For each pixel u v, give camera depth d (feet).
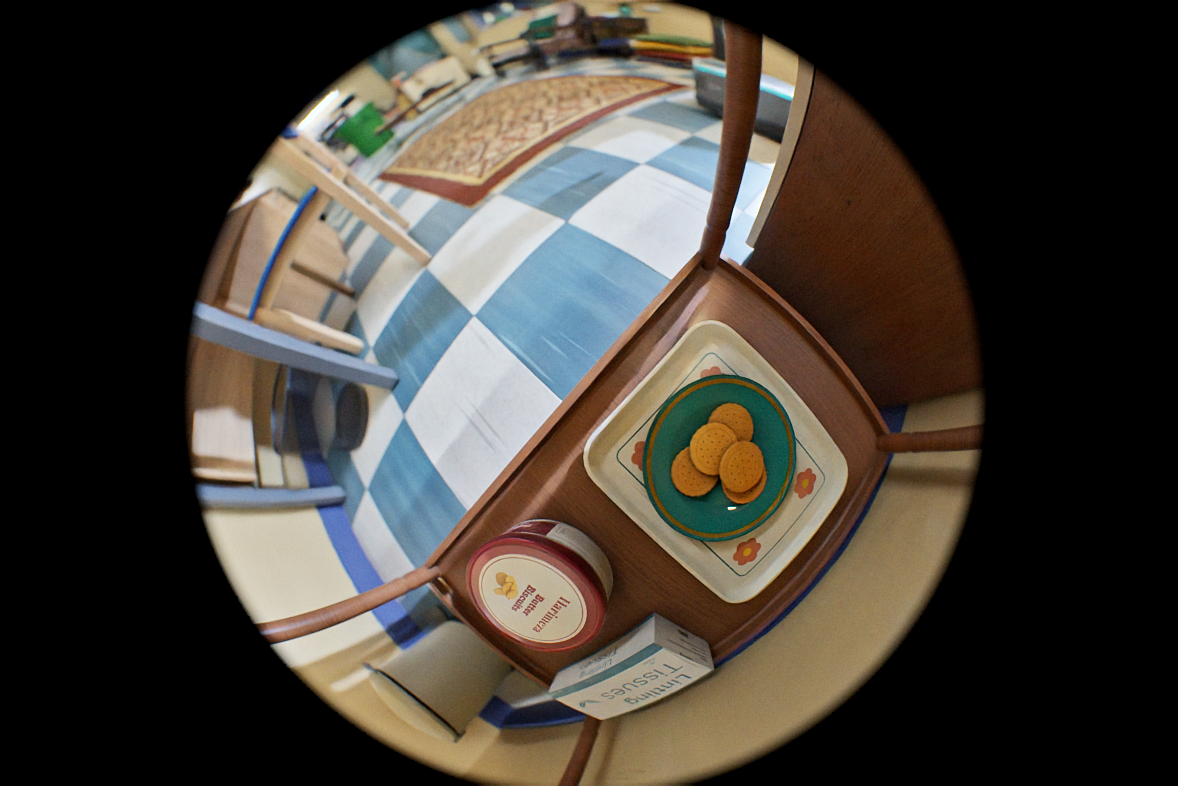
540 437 0.993
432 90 2.708
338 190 0.796
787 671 0.372
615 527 0.952
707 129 1.608
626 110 1.881
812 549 0.723
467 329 1.735
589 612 0.690
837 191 0.414
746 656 0.657
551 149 1.942
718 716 0.366
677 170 1.584
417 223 2.216
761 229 0.958
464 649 1.071
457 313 1.784
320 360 1.075
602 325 1.517
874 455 0.690
